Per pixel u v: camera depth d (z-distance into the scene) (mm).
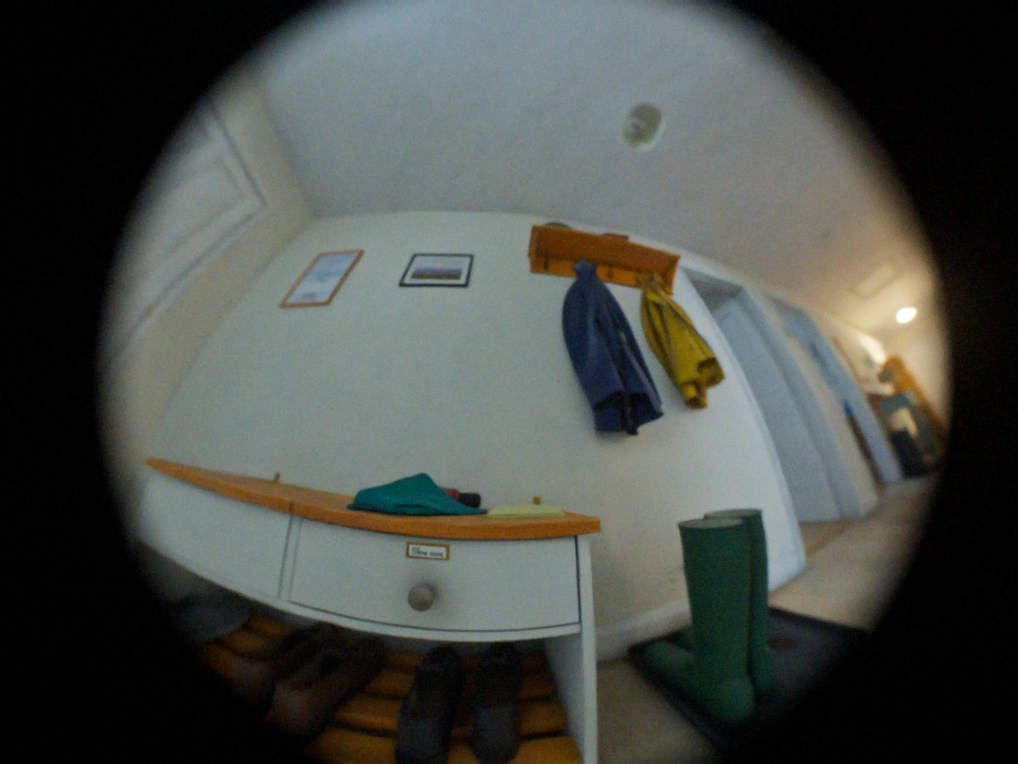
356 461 597
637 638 423
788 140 759
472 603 234
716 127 851
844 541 524
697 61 581
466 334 881
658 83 726
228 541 197
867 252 1188
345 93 703
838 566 405
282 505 236
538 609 238
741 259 1685
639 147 937
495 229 1352
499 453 672
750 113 718
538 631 225
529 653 377
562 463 678
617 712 235
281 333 782
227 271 754
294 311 851
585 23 529
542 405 768
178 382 562
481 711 174
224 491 219
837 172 775
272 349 737
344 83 658
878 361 1768
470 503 520
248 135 599
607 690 294
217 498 221
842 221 1058
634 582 515
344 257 1062
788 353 1205
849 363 1408
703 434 781
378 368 762
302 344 769
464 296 990
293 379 690
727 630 221
